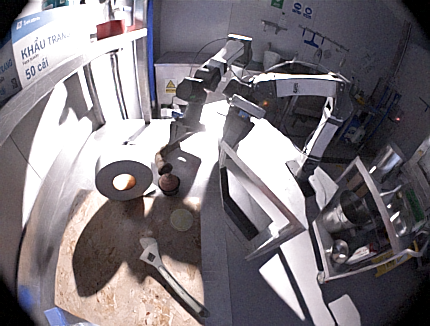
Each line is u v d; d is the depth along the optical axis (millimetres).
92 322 174
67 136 437
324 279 879
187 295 285
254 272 1067
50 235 290
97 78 579
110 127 638
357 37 1311
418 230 426
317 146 519
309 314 784
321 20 1273
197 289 305
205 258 362
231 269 1074
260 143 804
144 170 391
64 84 368
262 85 417
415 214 517
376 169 687
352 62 1646
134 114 1161
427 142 920
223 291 309
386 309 528
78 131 493
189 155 584
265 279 1029
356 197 1060
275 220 1395
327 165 1993
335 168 1977
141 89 549
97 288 247
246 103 392
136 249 346
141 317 229
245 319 797
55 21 87
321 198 620
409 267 802
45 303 137
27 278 131
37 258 207
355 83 1915
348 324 604
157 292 284
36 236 234
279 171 695
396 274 821
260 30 1494
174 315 251
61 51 132
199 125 516
